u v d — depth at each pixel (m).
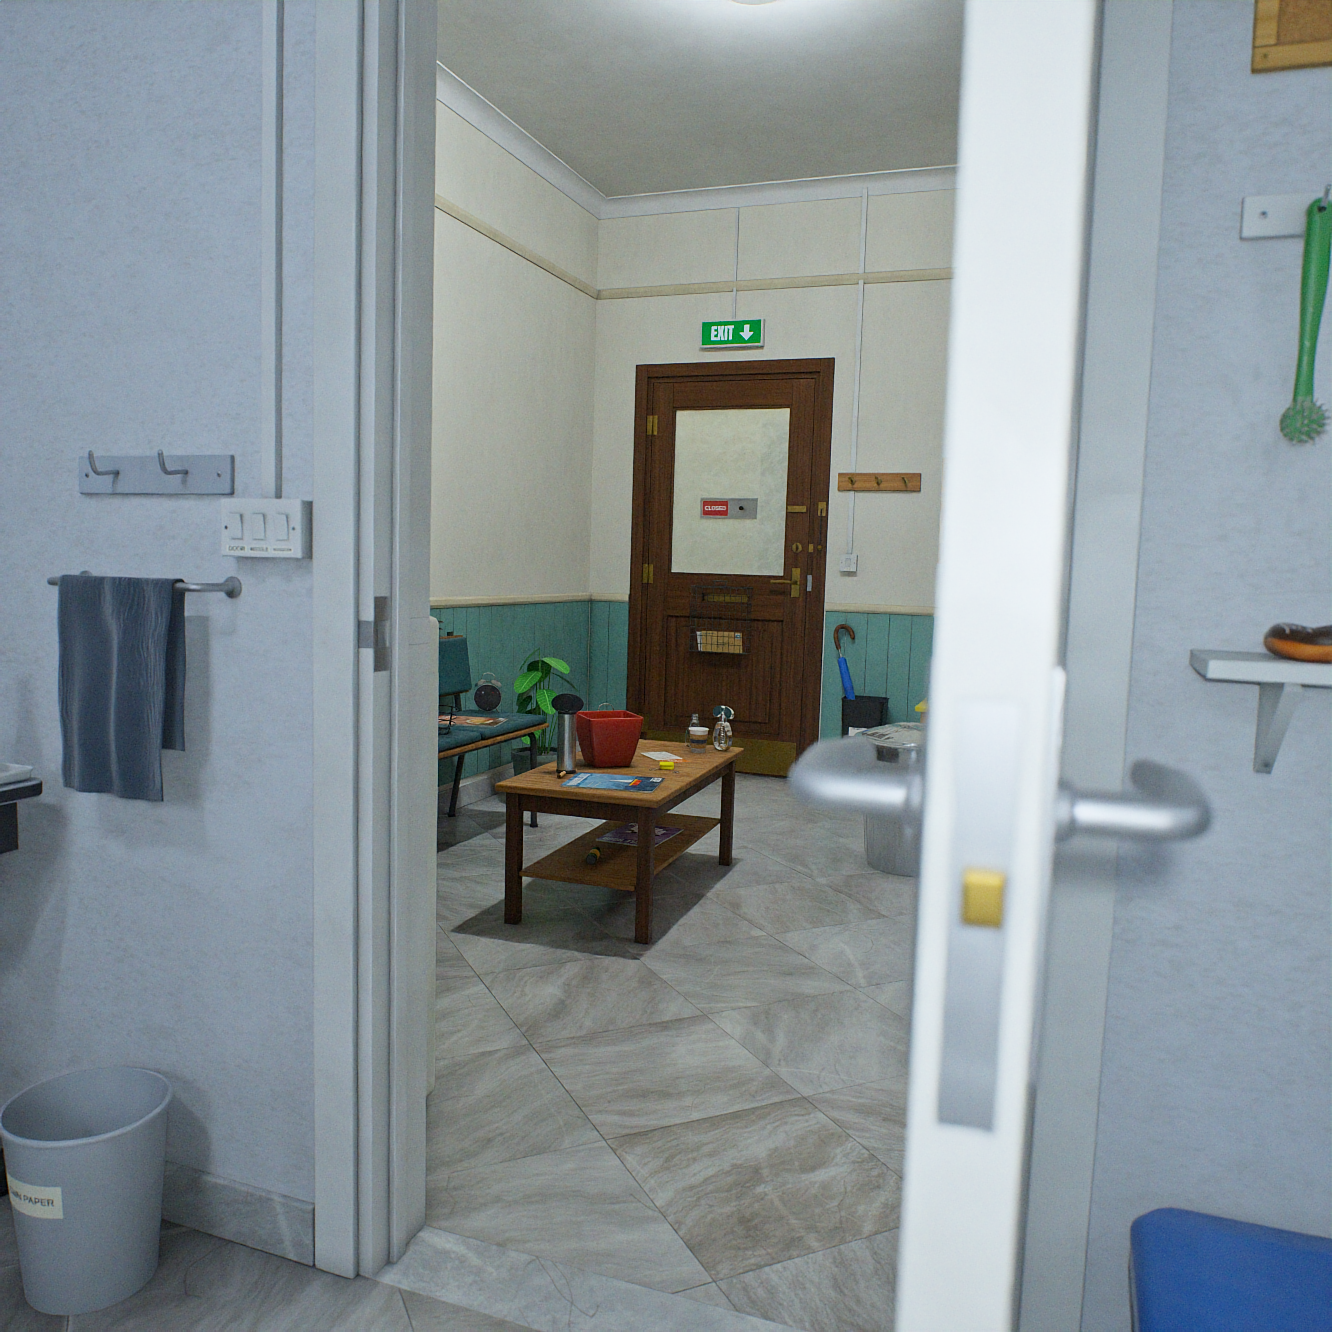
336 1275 1.668
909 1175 0.408
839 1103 2.264
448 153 4.463
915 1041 0.404
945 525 0.385
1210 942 1.211
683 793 3.482
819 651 5.595
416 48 1.577
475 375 4.774
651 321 5.793
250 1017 1.707
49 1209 1.523
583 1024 2.616
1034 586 0.377
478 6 3.774
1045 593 0.376
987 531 0.380
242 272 1.602
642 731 5.982
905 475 5.372
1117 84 1.162
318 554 1.573
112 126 1.668
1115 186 1.171
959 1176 0.401
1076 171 0.362
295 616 1.616
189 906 1.733
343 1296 1.621
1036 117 0.364
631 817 3.179
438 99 4.360
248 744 1.666
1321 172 1.116
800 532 5.601
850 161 5.122
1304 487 1.144
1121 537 1.196
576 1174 1.971
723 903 3.593
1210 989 1.214
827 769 0.467
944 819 0.393
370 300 1.528
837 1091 2.317
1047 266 0.367
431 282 1.653
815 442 5.536
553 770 3.500
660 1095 2.276
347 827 1.593
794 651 5.661
